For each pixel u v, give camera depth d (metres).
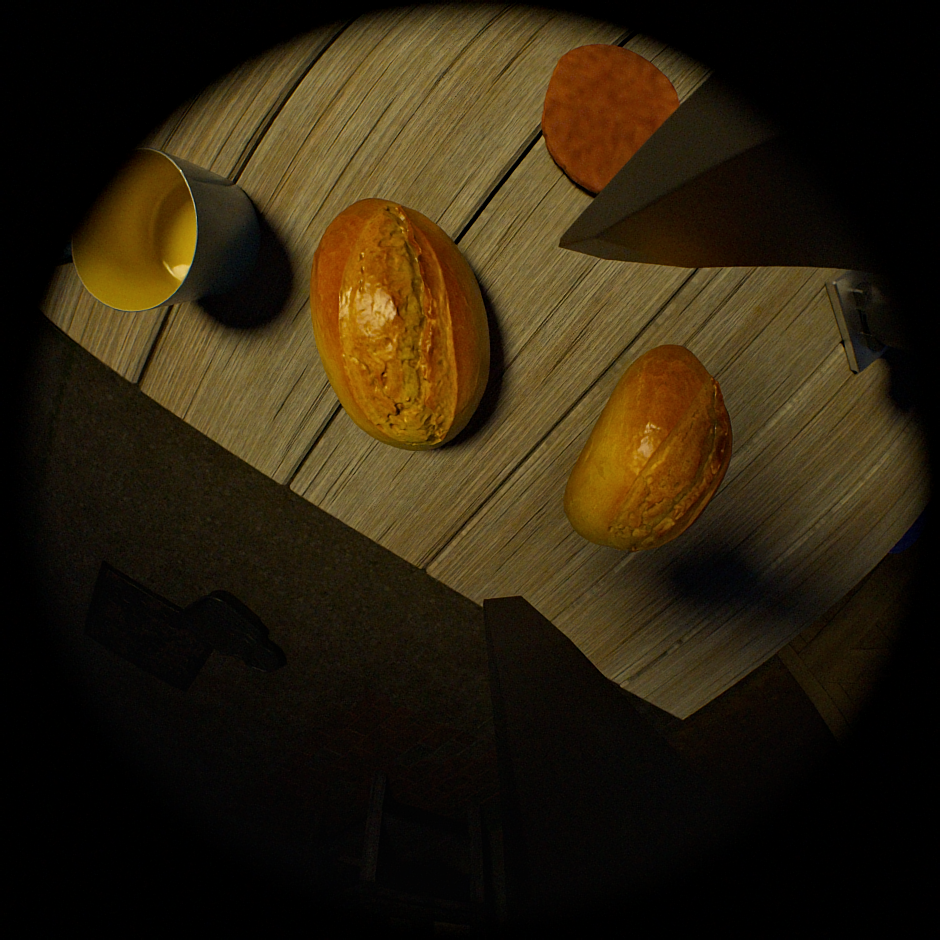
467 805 2.030
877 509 0.353
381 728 1.698
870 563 0.384
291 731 1.698
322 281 0.195
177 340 0.264
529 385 0.289
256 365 0.275
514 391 0.291
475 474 0.318
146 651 1.466
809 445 0.319
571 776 0.063
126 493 1.167
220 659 1.488
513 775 0.062
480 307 0.218
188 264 0.237
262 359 0.274
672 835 0.056
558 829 0.056
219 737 1.725
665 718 1.764
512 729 0.069
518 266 0.256
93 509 1.186
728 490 0.334
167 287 0.231
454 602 1.393
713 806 0.061
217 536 1.244
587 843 0.055
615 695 0.078
